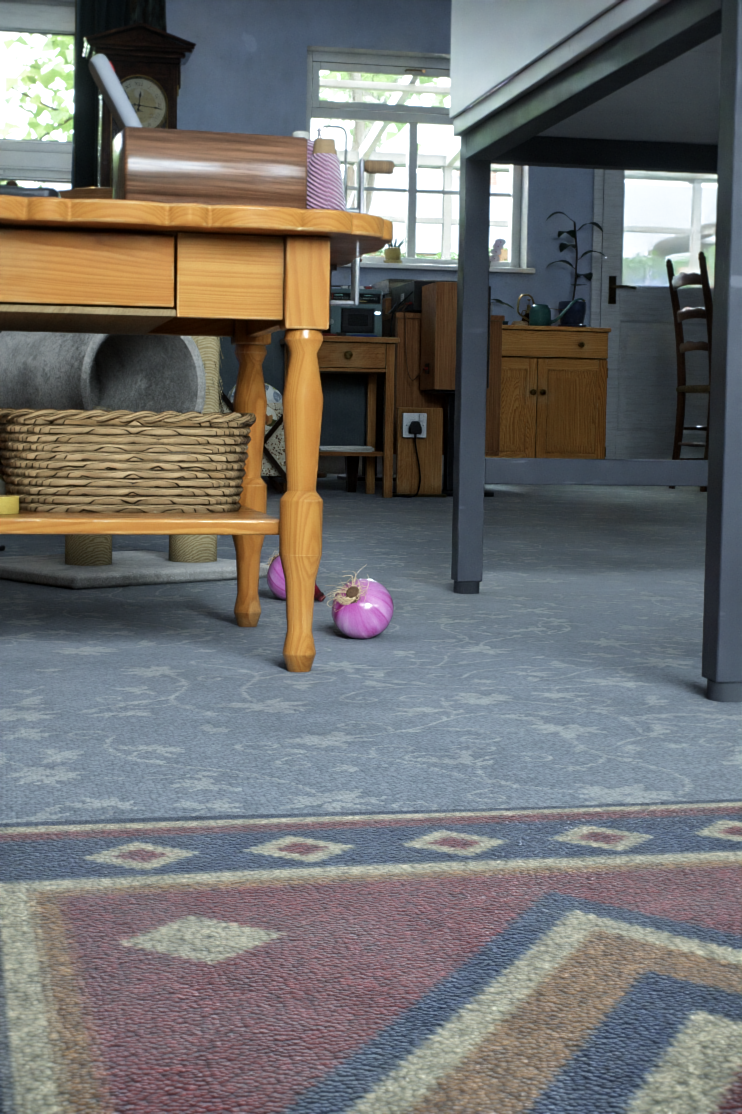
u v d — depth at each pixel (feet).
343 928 3.085
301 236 6.171
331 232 6.073
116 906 3.203
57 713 5.359
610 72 6.863
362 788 4.342
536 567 11.119
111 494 6.553
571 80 7.358
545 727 5.260
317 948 2.966
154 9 28.513
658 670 6.529
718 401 5.776
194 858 3.553
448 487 21.894
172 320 7.512
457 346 9.307
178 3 29.029
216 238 6.156
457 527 9.295
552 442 29.637
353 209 7.339
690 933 3.093
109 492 6.547
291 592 6.297
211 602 8.668
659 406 31.299
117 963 2.864
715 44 6.935
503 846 3.703
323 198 6.682
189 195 6.149
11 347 9.722
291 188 6.246
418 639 7.335
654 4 6.298
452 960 2.914
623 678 6.307
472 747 4.916
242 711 5.454
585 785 4.424
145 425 7.216
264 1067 2.413
